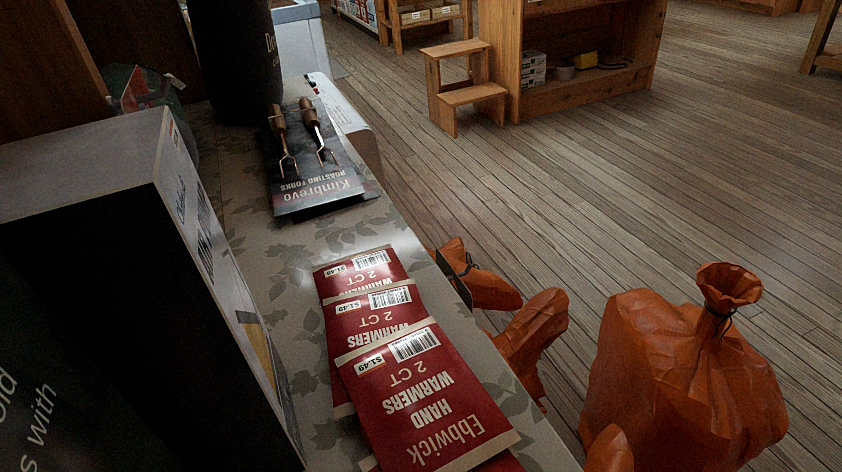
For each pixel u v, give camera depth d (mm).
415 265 432
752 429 704
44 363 133
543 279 1678
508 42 2570
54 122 230
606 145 2460
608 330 977
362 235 478
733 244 1733
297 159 594
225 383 217
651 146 2408
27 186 160
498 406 307
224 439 238
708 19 4371
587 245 1809
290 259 457
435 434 274
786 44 3599
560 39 3091
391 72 3817
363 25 4929
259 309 403
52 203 147
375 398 298
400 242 463
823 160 2154
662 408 765
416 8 4371
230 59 674
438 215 2070
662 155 2323
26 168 173
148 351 190
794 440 1118
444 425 278
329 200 518
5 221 142
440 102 2715
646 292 953
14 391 116
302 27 1981
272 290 422
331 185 541
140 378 196
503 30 2578
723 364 758
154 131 190
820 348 1324
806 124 2465
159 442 194
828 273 1562
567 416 1240
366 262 432
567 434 1199
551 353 1413
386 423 283
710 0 4877
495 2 2562
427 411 287
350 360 326
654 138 2478
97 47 770
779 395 739
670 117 2672
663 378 768
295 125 672
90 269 162
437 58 2561
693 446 739
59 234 151
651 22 2851
